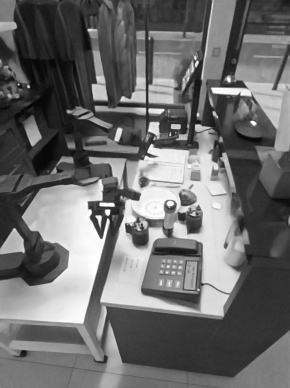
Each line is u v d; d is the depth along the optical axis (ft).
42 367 3.947
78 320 2.714
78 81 6.862
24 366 3.955
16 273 3.116
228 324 2.381
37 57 6.541
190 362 3.512
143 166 4.233
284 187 1.913
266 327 2.329
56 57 6.619
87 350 3.569
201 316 2.318
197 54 3.885
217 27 7.044
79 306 2.837
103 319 3.915
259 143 2.769
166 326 2.608
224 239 2.973
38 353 4.101
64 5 5.759
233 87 4.503
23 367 3.944
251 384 3.805
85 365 3.976
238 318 2.256
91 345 3.262
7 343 3.568
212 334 2.621
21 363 3.987
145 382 3.810
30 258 2.948
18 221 2.646
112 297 2.383
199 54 3.706
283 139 2.326
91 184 4.680
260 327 2.345
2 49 5.959
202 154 4.582
